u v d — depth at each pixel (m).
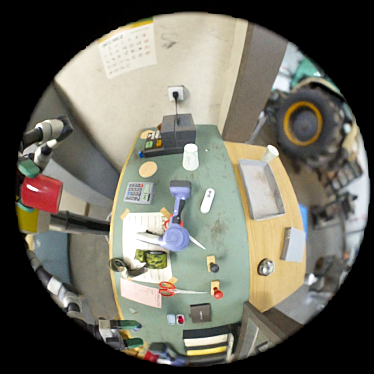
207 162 0.490
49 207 0.063
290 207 0.394
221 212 0.387
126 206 0.383
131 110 0.473
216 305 0.216
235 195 0.419
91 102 0.290
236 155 0.523
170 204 0.396
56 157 0.246
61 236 0.692
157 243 0.289
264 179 0.457
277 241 0.324
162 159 0.493
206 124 0.654
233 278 0.271
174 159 0.494
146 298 0.219
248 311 0.153
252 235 0.344
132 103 0.428
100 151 0.729
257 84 0.220
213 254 0.318
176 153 0.499
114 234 0.326
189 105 0.512
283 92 1.342
